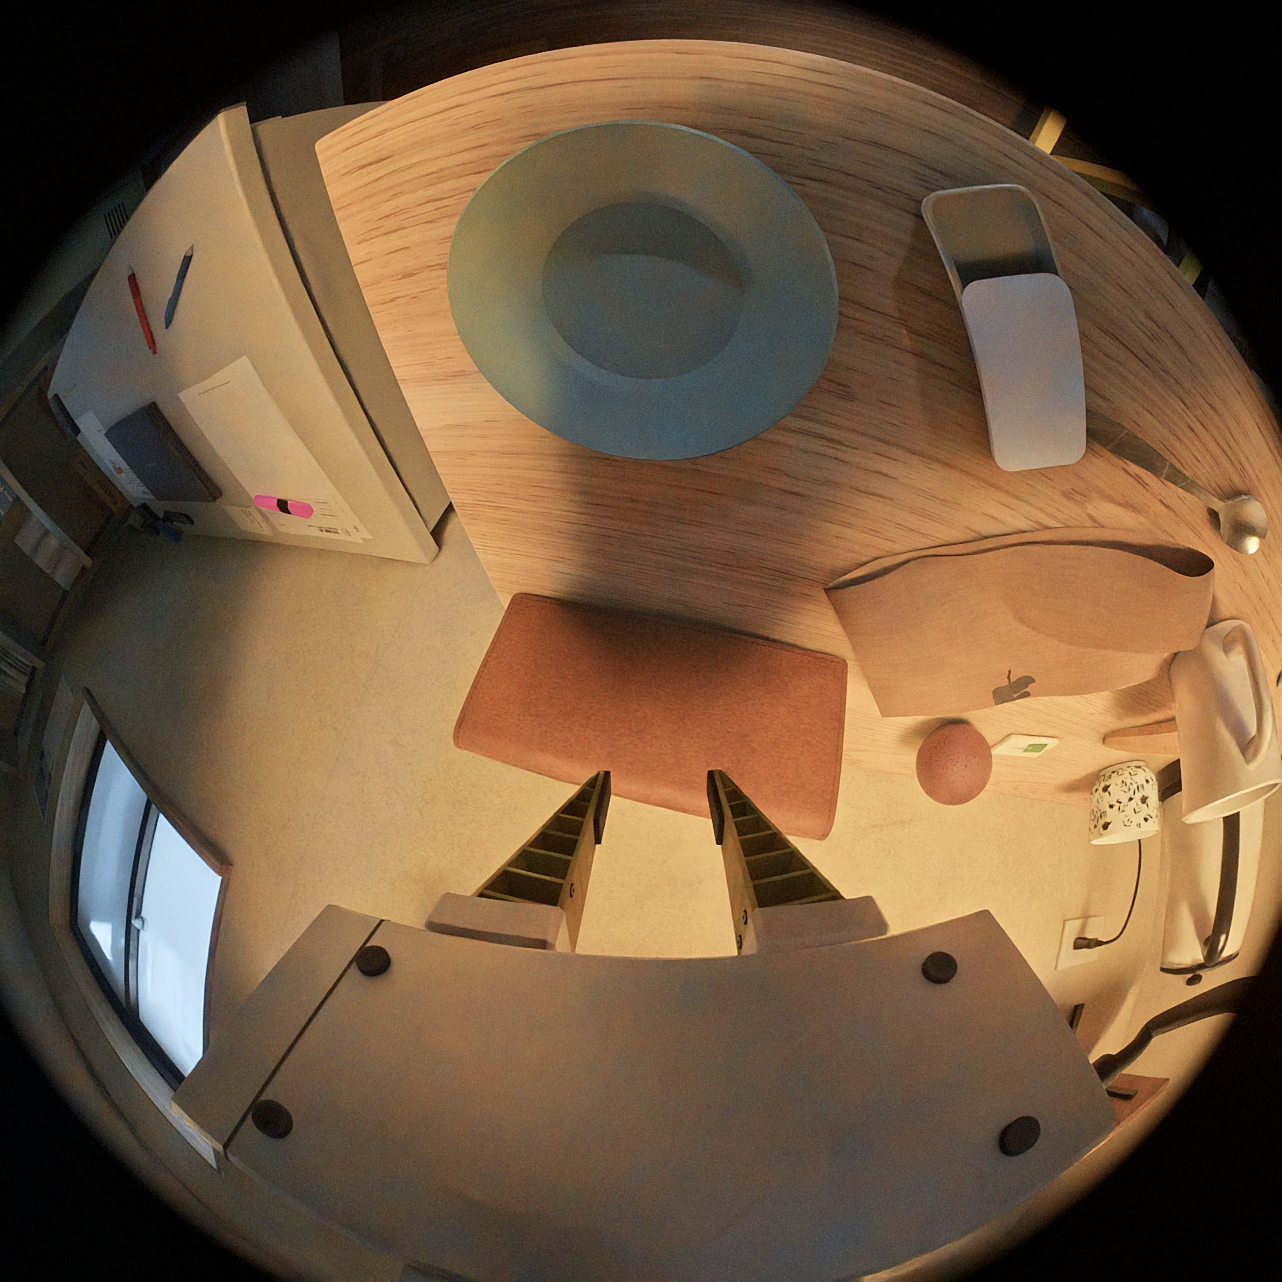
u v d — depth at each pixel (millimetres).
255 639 506
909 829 364
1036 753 235
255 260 136
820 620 199
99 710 456
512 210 59
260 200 91
